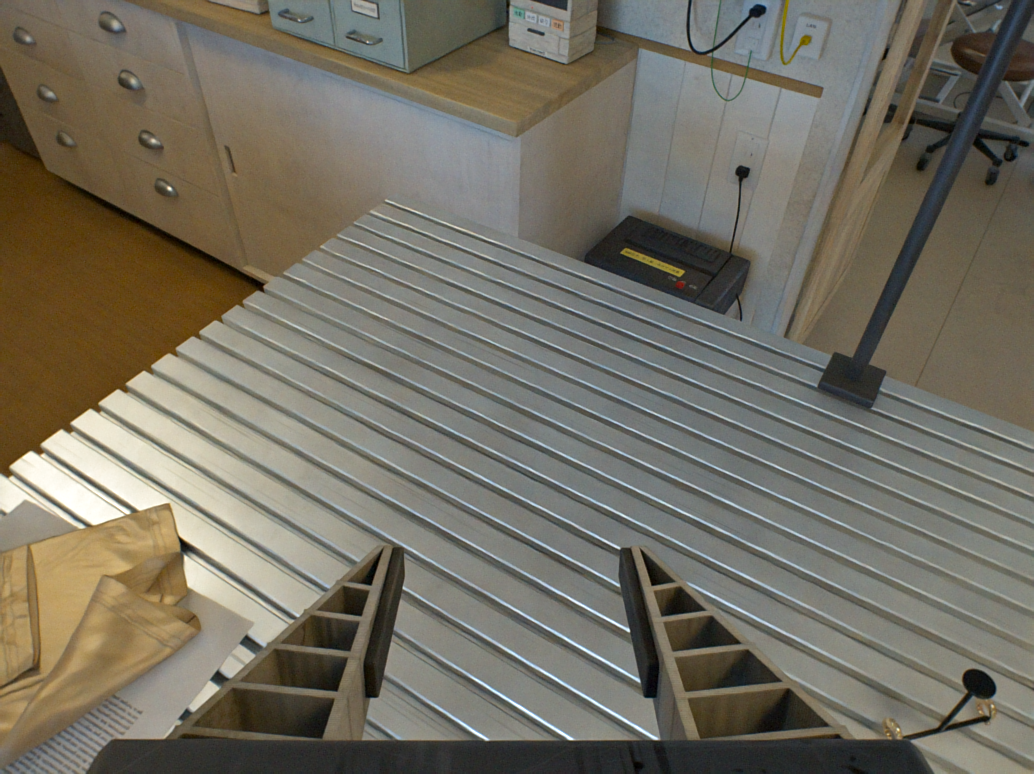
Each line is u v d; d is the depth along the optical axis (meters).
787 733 0.099
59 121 2.430
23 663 0.608
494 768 0.069
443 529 0.717
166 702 0.595
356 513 0.726
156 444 0.794
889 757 0.070
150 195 2.362
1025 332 2.327
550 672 0.621
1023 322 2.360
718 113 1.638
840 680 0.622
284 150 1.876
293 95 1.737
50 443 0.776
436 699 0.603
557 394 0.843
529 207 1.546
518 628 0.647
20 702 0.587
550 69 1.539
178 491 0.738
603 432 0.805
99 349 2.172
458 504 0.745
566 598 0.671
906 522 0.734
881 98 1.559
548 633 0.652
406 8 1.419
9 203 2.688
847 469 0.778
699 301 1.640
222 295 2.356
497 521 0.725
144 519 0.712
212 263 2.469
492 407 0.827
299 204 1.972
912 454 0.794
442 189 1.614
